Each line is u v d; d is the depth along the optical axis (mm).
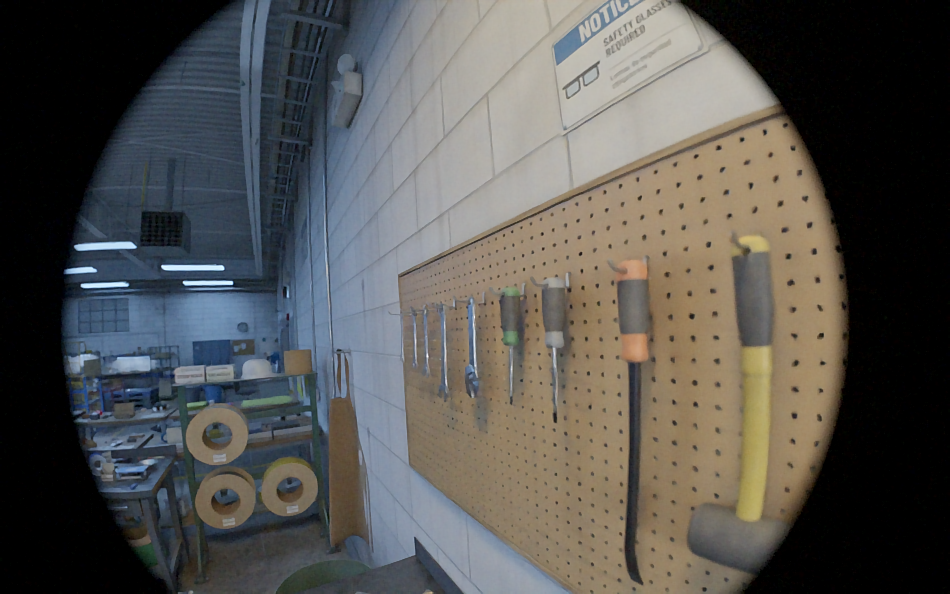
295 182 4520
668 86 386
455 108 841
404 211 1164
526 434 623
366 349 1673
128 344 10513
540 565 591
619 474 454
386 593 1006
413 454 1117
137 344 10667
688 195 359
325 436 3092
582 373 507
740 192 311
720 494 336
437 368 933
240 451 2369
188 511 2664
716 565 331
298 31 2148
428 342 977
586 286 494
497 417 700
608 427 469
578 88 507
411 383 1104
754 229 303
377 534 1698
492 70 698
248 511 2363
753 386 275
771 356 296
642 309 375
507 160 676
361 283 1701
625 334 386
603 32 453
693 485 364
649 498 413
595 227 474
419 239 1065
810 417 262
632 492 376
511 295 575
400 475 1323
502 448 689
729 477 329
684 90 369
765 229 294
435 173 951
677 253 376
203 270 11853
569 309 523
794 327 277
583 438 509
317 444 2848
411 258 1128
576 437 521
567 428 536
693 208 356
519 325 627
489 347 713
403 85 1137
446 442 905
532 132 609
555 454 561
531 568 659
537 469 600
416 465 1099
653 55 393
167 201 5067
